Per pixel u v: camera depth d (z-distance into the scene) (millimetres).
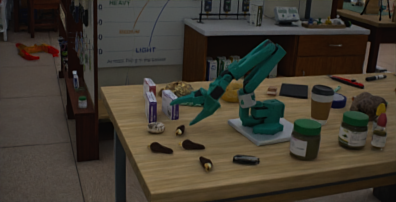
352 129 1198
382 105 1277
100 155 3026
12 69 4730
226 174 1053
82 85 3333
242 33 3033
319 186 1157
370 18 3507
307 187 1144
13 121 3460
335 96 1581
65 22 3607
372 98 1376
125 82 3356
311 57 3264
